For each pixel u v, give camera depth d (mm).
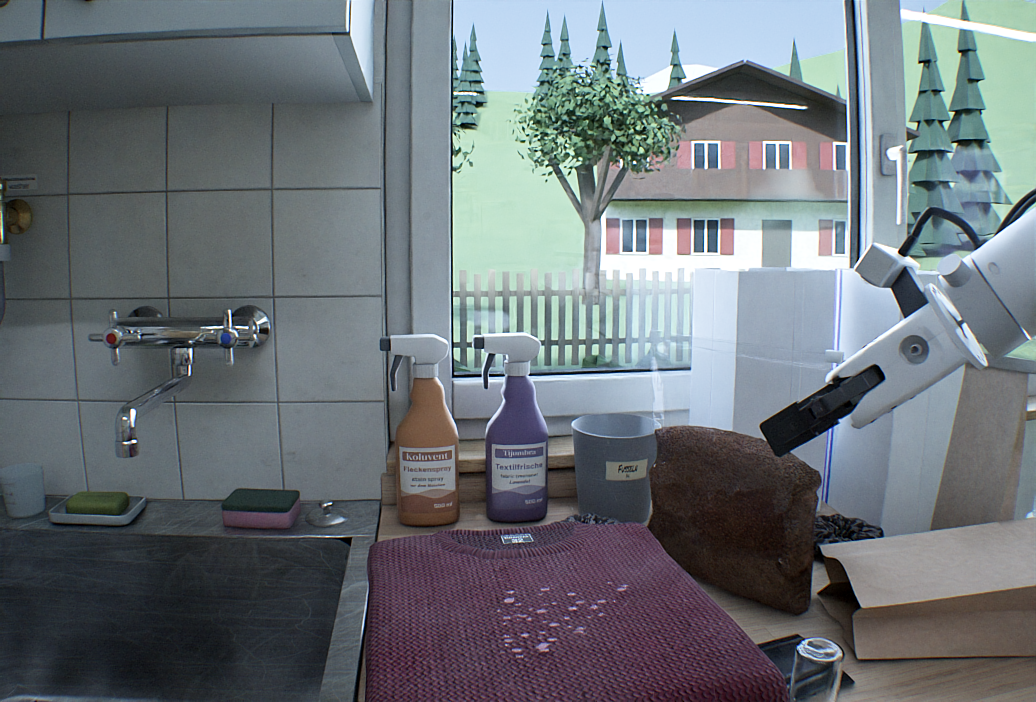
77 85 696
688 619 462
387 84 941
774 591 602
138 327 781
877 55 1019
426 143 933
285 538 797
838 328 862
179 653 778
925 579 519
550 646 431
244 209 873
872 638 518
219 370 883
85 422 861
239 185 870
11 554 745
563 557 574
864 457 786
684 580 520
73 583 757
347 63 684
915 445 736
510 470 844
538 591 509
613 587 513
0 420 842
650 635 445
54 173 832
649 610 478
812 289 820
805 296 817
